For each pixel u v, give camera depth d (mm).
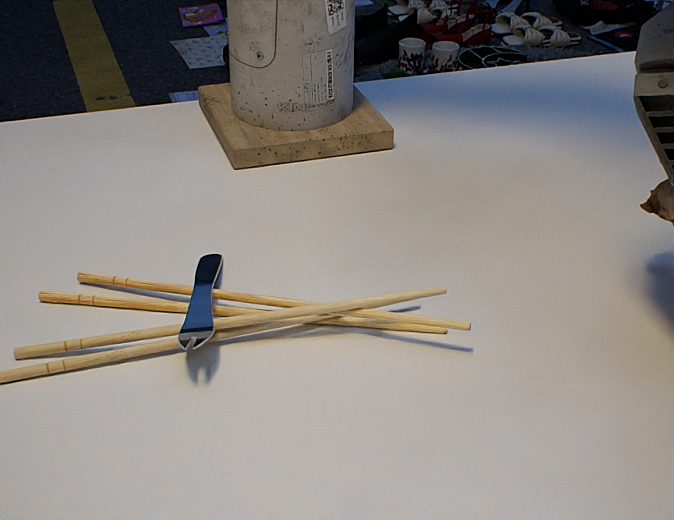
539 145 775
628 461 483
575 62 925
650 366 545
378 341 560
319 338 562
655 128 502
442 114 822
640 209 692
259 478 469
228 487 464
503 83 879
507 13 3597
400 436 495
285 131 748
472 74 896
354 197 700
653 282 615
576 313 586
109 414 505
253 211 681
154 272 616
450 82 879
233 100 766
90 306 584
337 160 748
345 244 647
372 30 3416
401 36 3352
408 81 880
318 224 668
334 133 746
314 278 613
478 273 621
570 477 473
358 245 646
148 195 698
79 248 638
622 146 776
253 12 708
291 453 484
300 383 528
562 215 684
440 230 664
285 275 615
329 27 716
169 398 516
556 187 718
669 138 505
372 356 549
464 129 798
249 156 729
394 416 507
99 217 671
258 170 733
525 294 602
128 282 591
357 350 553
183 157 748
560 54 3353
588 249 647
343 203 693
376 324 568
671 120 505
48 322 570
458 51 3164
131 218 671
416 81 880
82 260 626
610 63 924
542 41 3465
